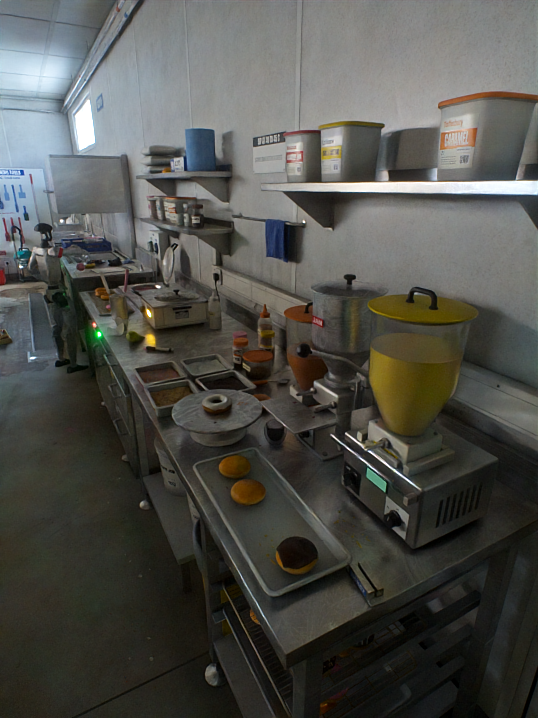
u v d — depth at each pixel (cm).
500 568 106.7
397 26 118.8
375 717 113.3
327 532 93.7
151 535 217.0
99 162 415.0
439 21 107.6
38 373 404.9
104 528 221.5
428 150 116.8
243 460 115.1
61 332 395.8
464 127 84.0
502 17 94.3
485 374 108.8
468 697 124.0
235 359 181.4
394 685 106.8
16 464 272.4
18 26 409.5
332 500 106.4
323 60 147.9
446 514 91.1
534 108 91.7
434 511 88.6
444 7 105.8
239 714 143.5
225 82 214.4
